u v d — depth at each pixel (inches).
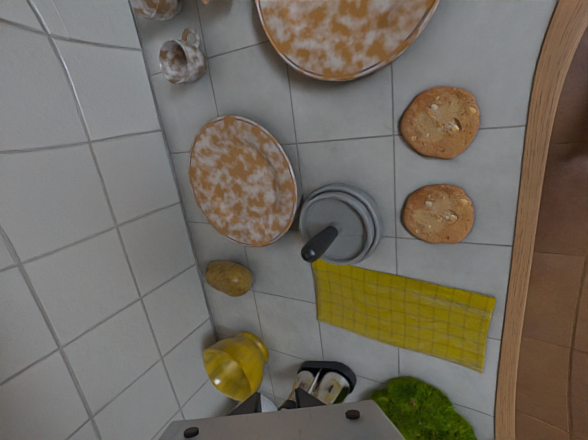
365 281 20.61
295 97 18.59
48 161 18.29
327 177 19.39
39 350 18.54
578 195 41.65
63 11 18.90
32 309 18.07
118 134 21.88
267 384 30.22
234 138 21.05
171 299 26.64
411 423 20.27
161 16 19.08
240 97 20.41
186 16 20.22
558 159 41.23
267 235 22.46
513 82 13.47
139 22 22.27
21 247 17.46
